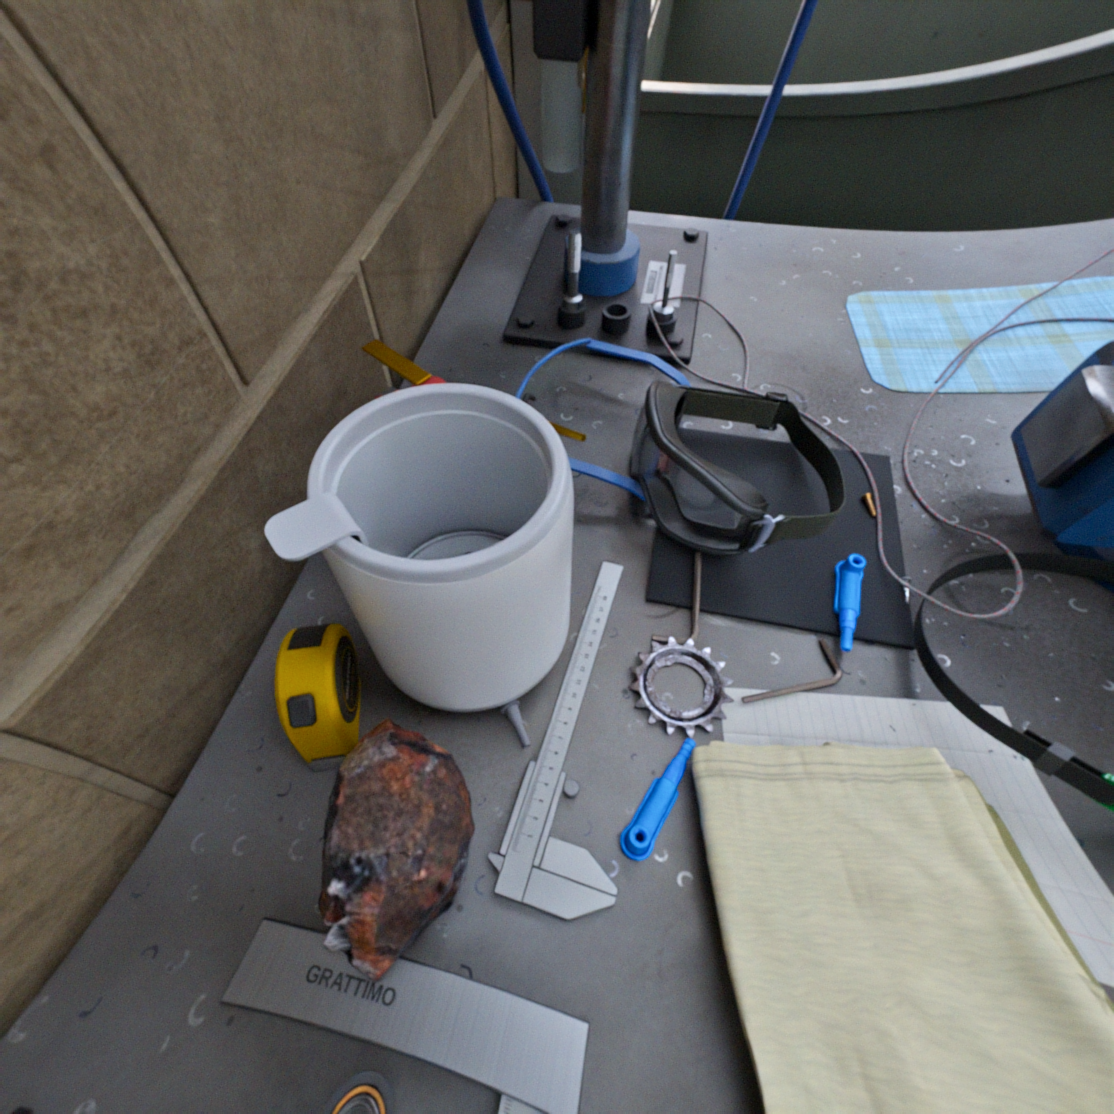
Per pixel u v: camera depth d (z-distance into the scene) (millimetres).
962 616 461
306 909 352
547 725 411
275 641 446
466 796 339
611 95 541
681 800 385
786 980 316
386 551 396
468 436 361
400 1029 315
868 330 655
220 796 386
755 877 340
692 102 924
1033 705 424
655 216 791
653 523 510
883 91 890
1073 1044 315
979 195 970
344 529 280
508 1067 308
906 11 1387
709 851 350
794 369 622
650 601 465
